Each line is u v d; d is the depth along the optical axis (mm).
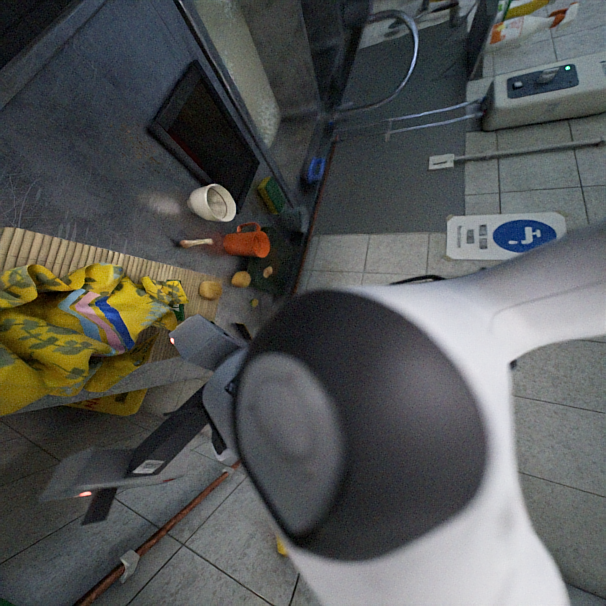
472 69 851
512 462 60
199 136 501
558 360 490
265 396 64
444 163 765
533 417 469
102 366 273
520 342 111
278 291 714
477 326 72
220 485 482
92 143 260
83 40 241
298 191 850
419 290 94
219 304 510
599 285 88
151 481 157
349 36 1214
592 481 412
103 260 283
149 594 279
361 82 1106
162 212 352
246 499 455
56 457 490
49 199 233
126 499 411
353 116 1026
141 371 355
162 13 311
